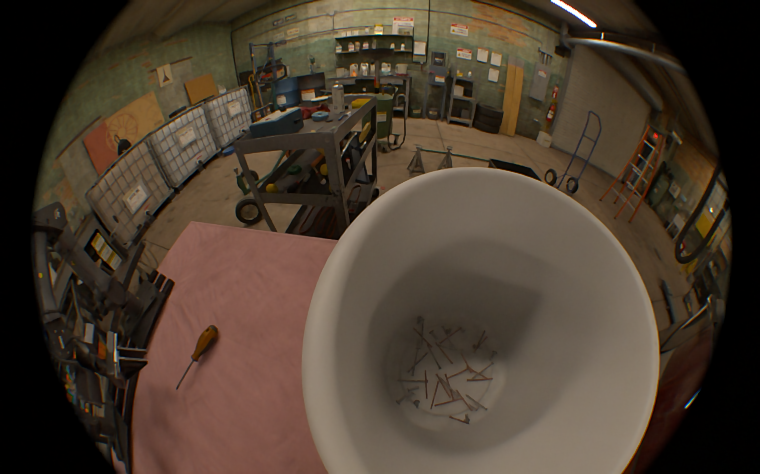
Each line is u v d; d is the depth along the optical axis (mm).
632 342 66
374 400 125
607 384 71
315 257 443
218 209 1713
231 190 1939
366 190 1590
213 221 1590
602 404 60
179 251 445
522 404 172
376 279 145
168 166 1730
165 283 365
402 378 278
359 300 116
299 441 199
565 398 113
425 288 274
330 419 53
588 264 145
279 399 245
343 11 2117
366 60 3039
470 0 1571
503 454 98
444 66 2711
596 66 1384
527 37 1810
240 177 1477
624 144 2297
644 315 63
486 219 202
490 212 195
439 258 234
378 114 2030
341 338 85
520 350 249
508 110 3076
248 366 275
